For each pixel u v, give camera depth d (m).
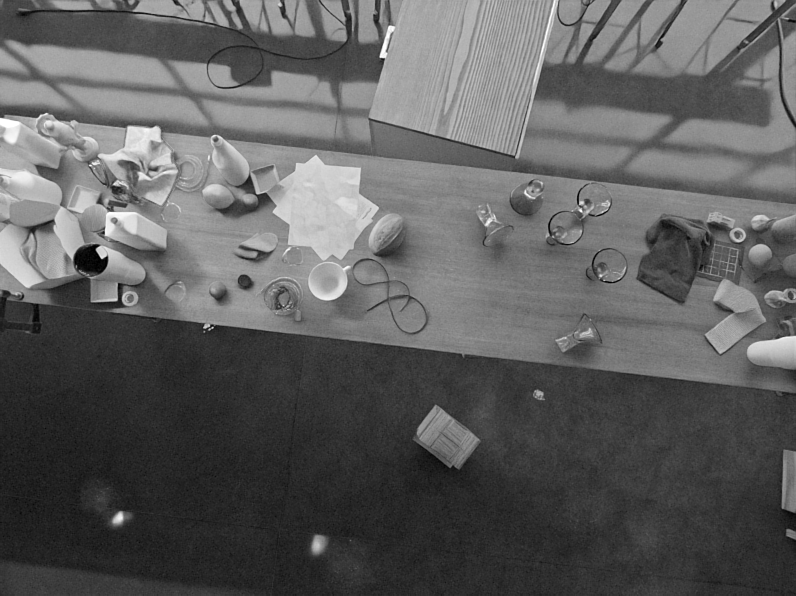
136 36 2.714
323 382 2.497
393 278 1.476
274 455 2.455
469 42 1.870
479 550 2.404
